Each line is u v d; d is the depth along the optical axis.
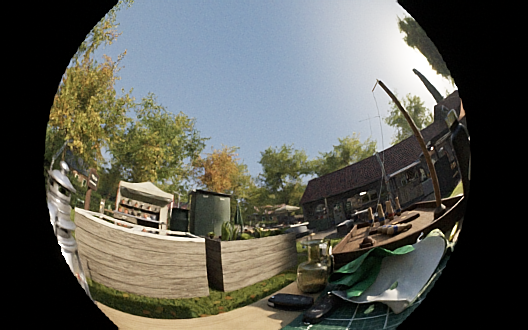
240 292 1.111
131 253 0.641
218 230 3.679
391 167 7.283
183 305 0.614
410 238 0.115
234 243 1.471
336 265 0.239
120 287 0.316
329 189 11.857
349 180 10.772
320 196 11.825
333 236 4.415
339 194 10.295
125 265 0.522
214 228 3.618
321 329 0.050
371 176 8.653
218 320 0.088
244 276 1.332
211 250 1.489
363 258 0.132
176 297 0.696
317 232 7.178
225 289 1.090
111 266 0.385
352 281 0.107
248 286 1.286
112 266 0.395
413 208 0.379
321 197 11.514
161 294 0.611
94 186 0.870
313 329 0.055
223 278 1.156
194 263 1.046
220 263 1.269
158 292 0.604
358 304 0.068
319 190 13.089
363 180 9.115
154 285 0.625
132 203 2.580
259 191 26.586
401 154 7.183
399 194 4.140
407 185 3.822
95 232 0.411
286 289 0.194
